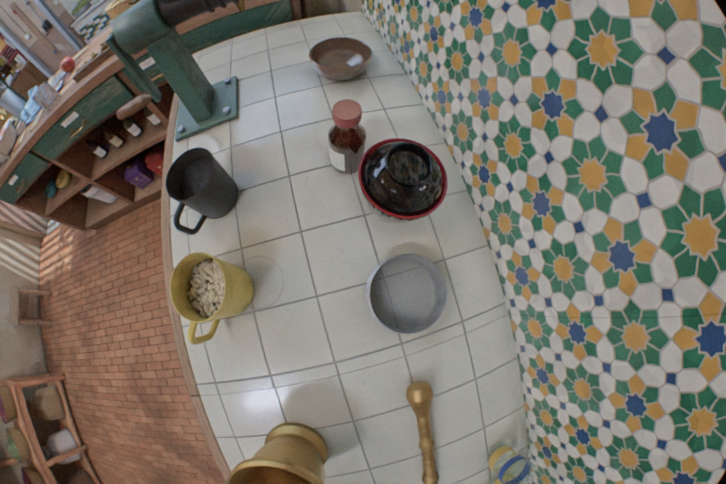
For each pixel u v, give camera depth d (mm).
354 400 306
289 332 327
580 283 183
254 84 432
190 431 919
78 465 659
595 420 144
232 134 401
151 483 782
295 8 493
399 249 354
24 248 934
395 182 259
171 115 421
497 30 178
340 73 387
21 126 376
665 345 78
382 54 454
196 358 314
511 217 283
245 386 307
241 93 426
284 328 329
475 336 325
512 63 185
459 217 366
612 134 111
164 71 266
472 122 301
